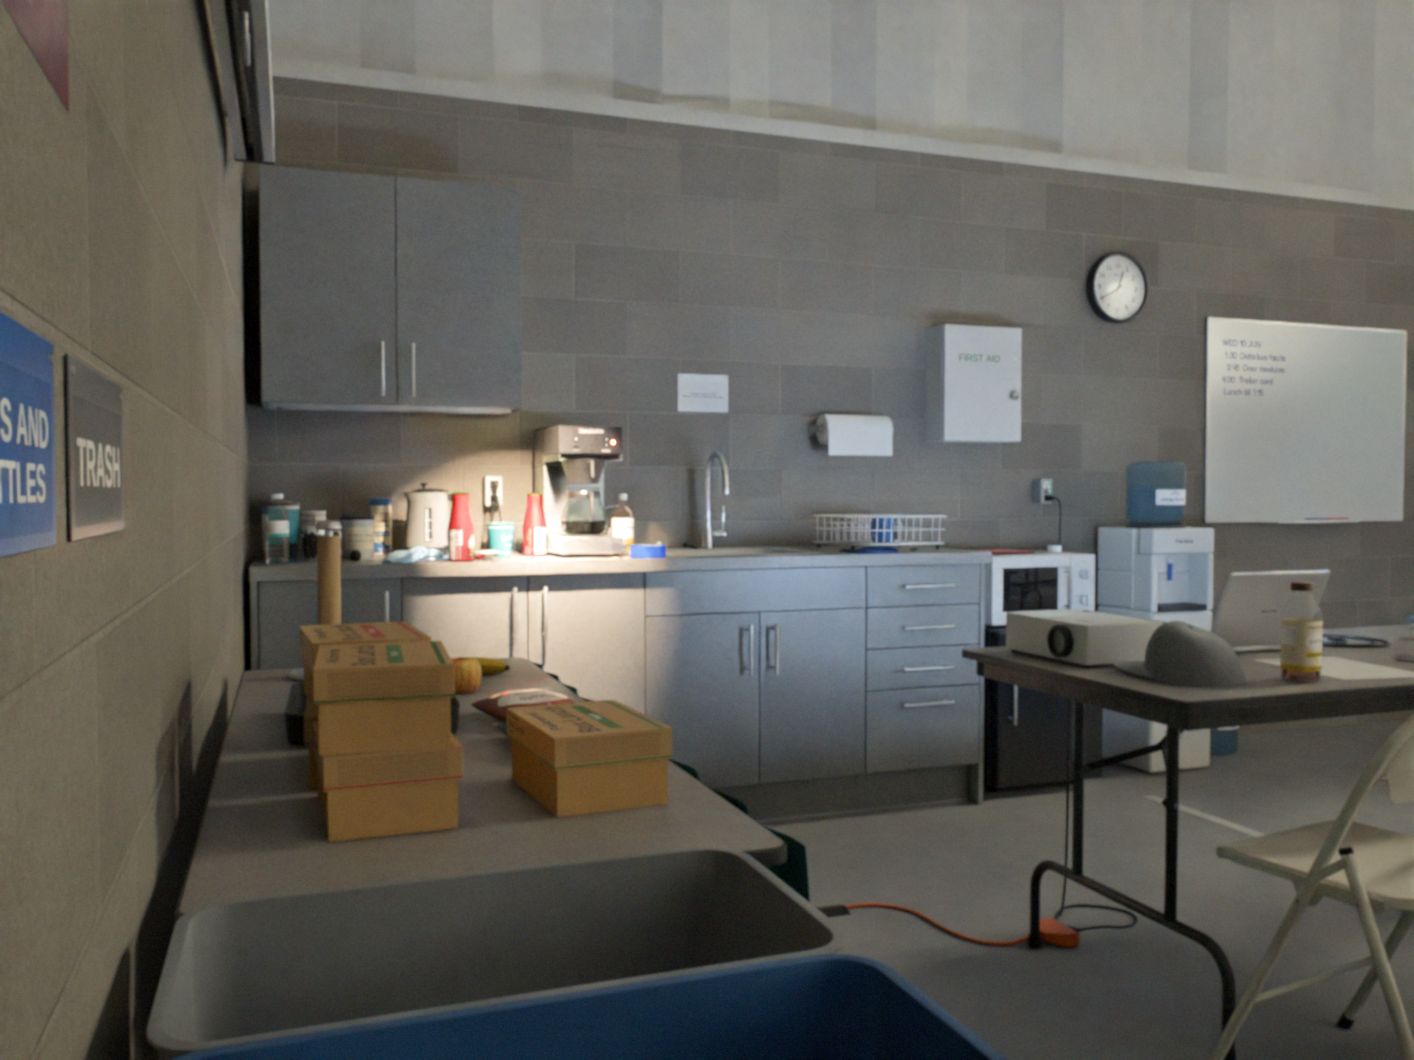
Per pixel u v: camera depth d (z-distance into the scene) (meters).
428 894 1.063
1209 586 4.604
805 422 4.463
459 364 3.672
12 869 0.579
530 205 4.066
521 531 4.091
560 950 1.107
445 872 1.145
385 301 3.587
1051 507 4.873
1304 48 5.470
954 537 4.712
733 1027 0.858
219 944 0.998
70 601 0.737
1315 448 5.361
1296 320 5.311
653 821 1.323
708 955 1.156
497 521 4.061
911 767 3.997
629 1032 0.830
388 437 3.923
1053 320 4.847
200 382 1.816
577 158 4.119
